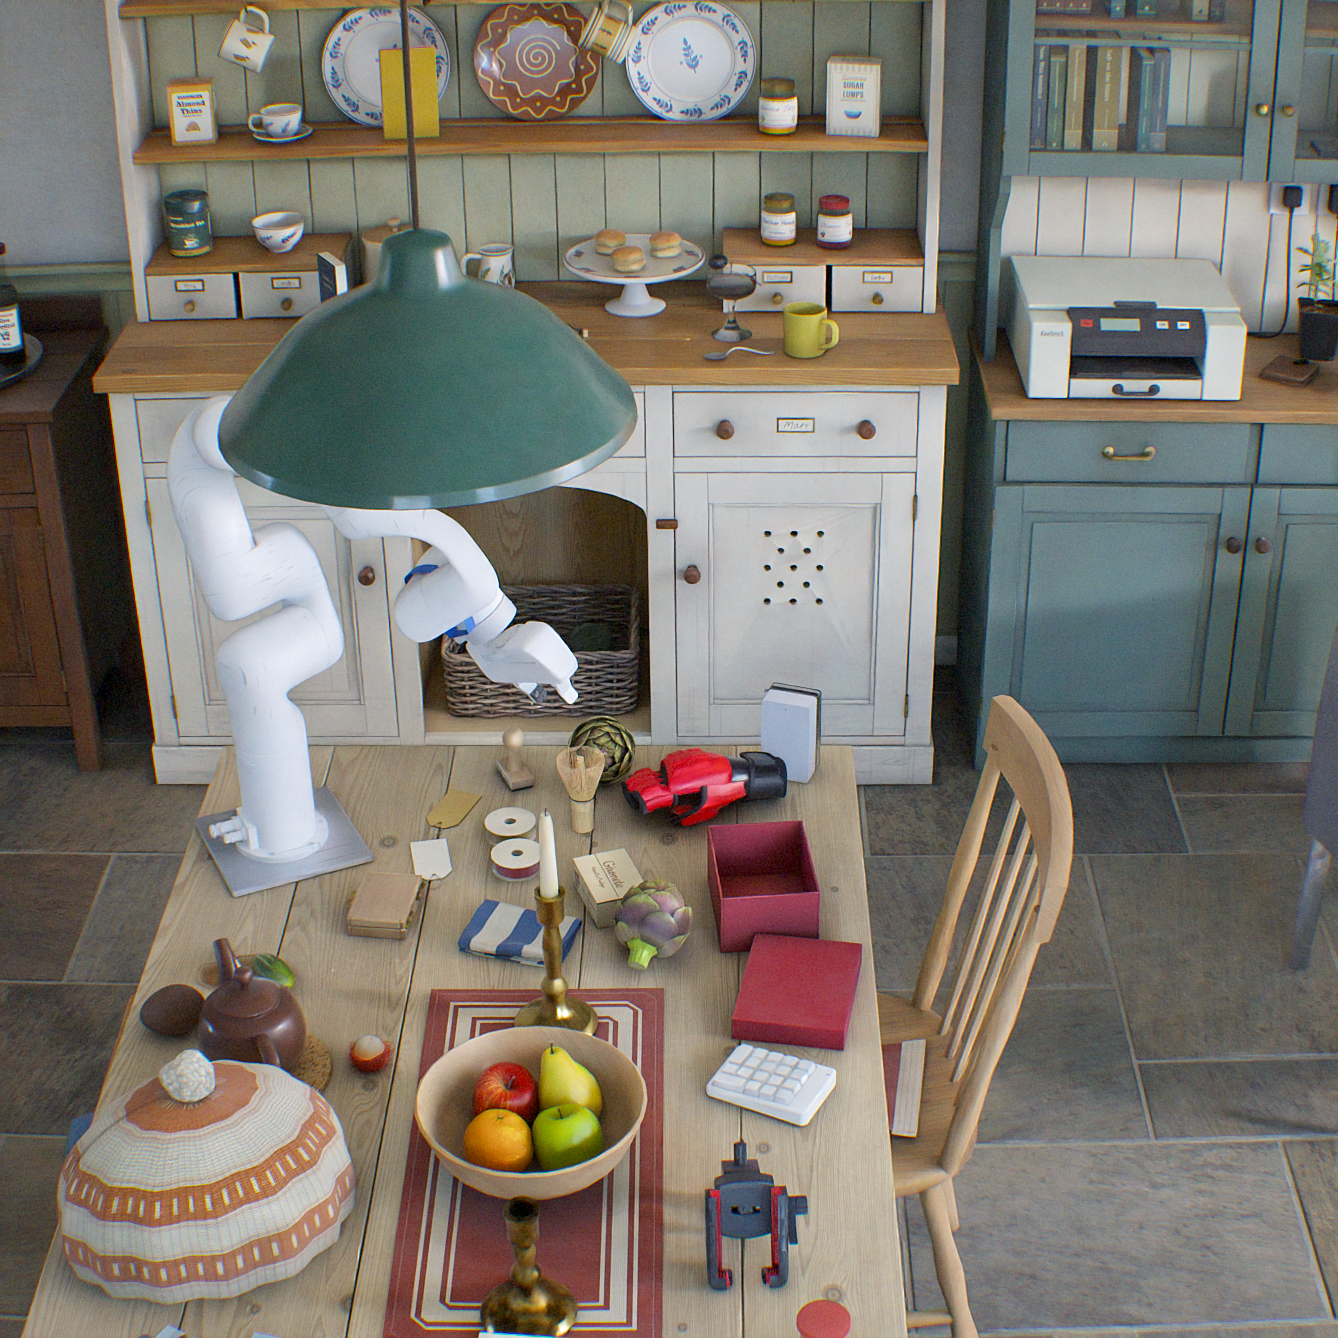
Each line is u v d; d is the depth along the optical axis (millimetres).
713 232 4437
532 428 1872
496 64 4197
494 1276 2247
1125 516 4220
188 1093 2188
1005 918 4077
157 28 4182
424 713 4526
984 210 4269
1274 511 4202
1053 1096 3638
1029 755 2823
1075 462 4175
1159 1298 3226
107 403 4573
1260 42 3867
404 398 1847
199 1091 2192
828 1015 2576
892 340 4142
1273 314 4452
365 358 1865
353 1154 2414
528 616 4718
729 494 4175
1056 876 2576
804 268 4226
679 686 4380
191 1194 2163
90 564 4488
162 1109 2192
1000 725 2924
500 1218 2323
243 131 4216
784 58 4209
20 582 4326
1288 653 4358
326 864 2889
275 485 1865
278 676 2778
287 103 4260
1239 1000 3850
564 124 4208
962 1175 3475
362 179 4338
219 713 4424
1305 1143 3517
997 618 4325
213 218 4378
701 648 4338
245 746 2828
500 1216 2326
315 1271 2255
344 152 4119
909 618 4319
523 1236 2126
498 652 2951
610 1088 2435
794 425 4101
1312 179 3994
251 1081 2242
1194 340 4078
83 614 4439
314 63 4219
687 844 2941
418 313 1890
